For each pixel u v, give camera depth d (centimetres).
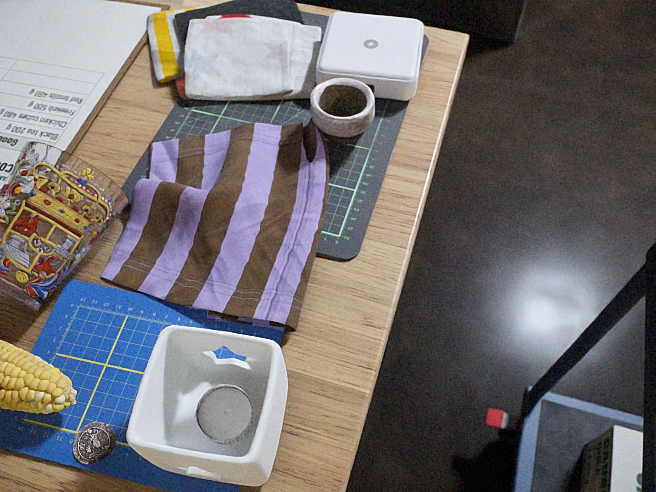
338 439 37.8
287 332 42.1
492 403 127.2
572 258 147.6
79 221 41.2
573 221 154.0
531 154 167.2
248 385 39.1
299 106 54.5
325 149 49.0
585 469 99.6
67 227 40.6
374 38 55.1
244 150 49.2
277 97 54.8
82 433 37.8
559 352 133.5
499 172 163.6
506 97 180.5
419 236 151.9
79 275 44.9
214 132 52.8
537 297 141.5
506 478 118.4
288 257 43.7
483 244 150.3
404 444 122.6
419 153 51.5
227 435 36.1
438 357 133.3
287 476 36.6
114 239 46.8
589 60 189.9
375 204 48.4
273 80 55.3
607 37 196.6
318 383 39.9
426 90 55.9
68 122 53.7
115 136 53.1
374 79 52.6
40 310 43.3
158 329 42.0
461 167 164.8
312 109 48.3
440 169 164.5
